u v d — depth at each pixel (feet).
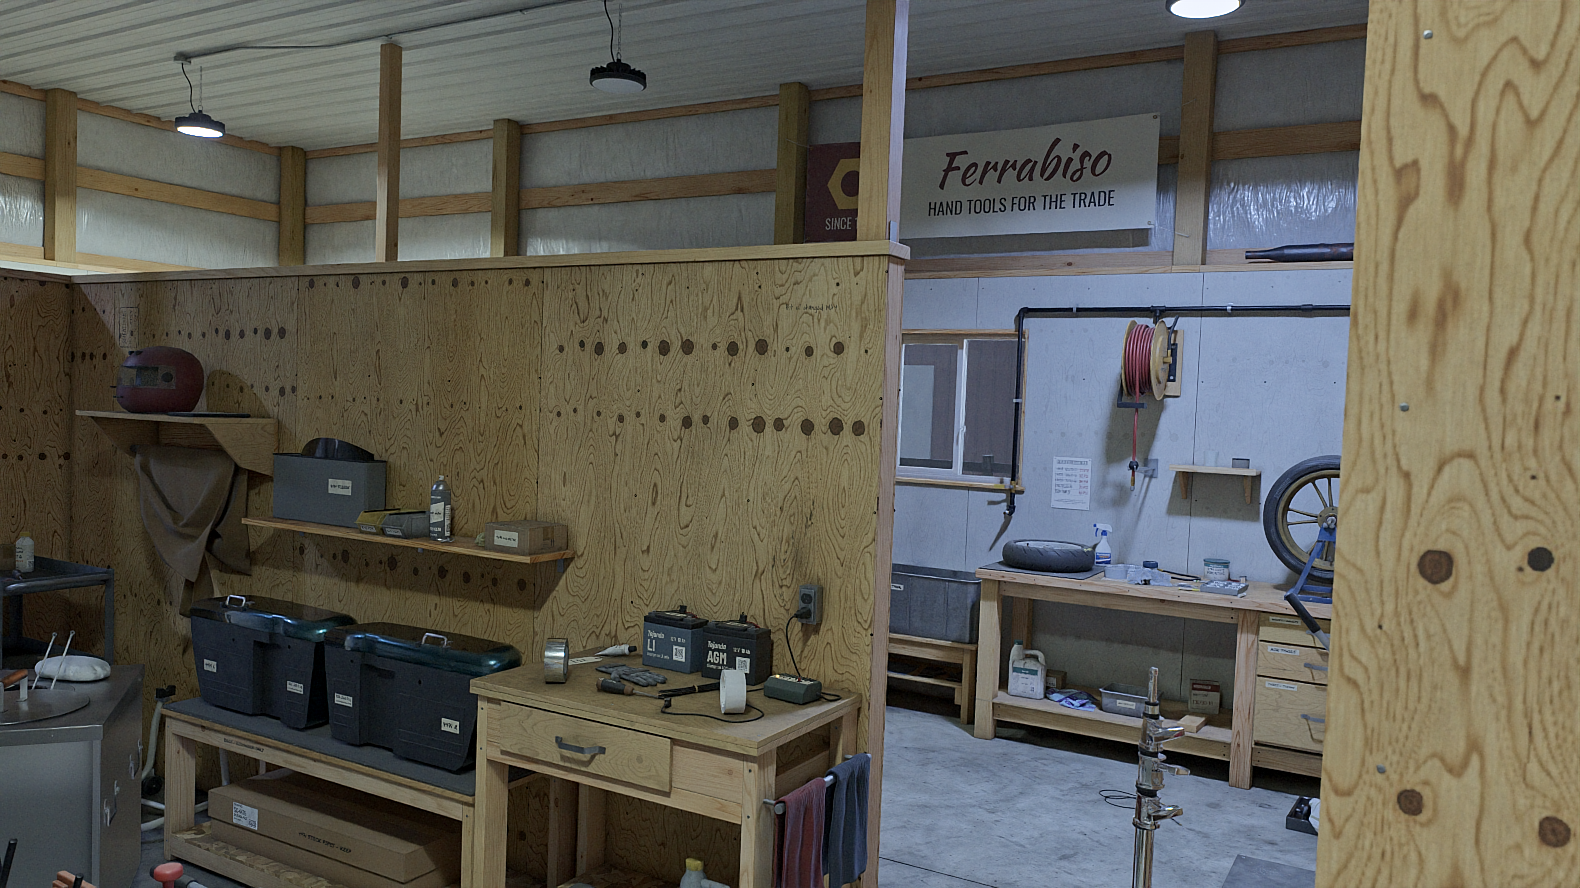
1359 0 17.369
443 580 12.751
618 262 11.356
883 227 9.970
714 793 8.846
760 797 8.712
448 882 11.829
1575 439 2.780
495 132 27.107
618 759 9.254
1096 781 17.037
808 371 10.330
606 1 18.228
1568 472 2.790
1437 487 2.974
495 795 10.207
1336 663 3.138
